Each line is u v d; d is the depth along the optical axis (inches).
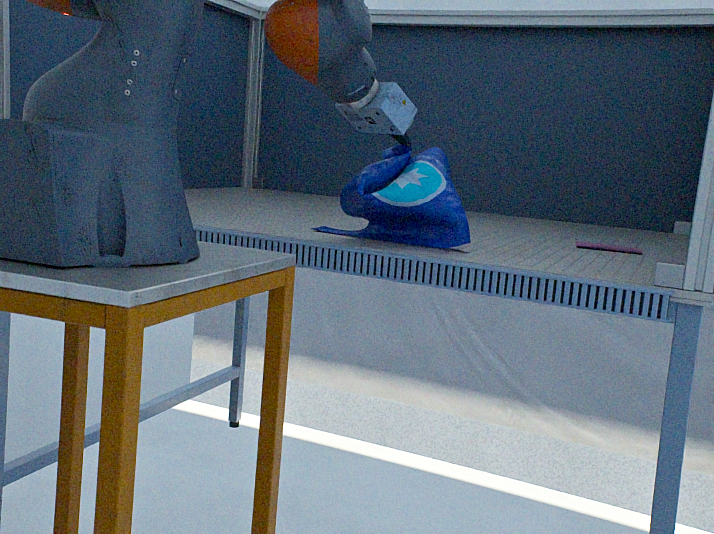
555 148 90.81
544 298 49.65
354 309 106.59
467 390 101.33
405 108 56.80
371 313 105.64
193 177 94.98
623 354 93.28
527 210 92.70
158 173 37.45
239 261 39.96
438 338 102.19
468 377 101.10
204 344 116.96
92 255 35.23
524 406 98.59
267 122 104.37
